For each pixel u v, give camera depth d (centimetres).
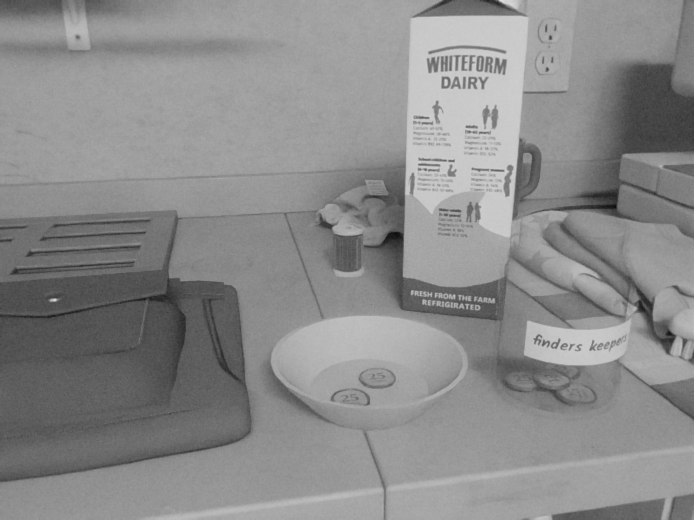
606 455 34.2
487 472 32.9
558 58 82.2
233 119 77.7
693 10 64.9
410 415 35.1
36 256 61.1
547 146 86.7
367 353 43.2
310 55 77.0
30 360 34.4
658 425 36.8
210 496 31.2
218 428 32.7
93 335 37.4
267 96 77.6
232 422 33.0
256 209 80.1
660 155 73.4
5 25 69.9
